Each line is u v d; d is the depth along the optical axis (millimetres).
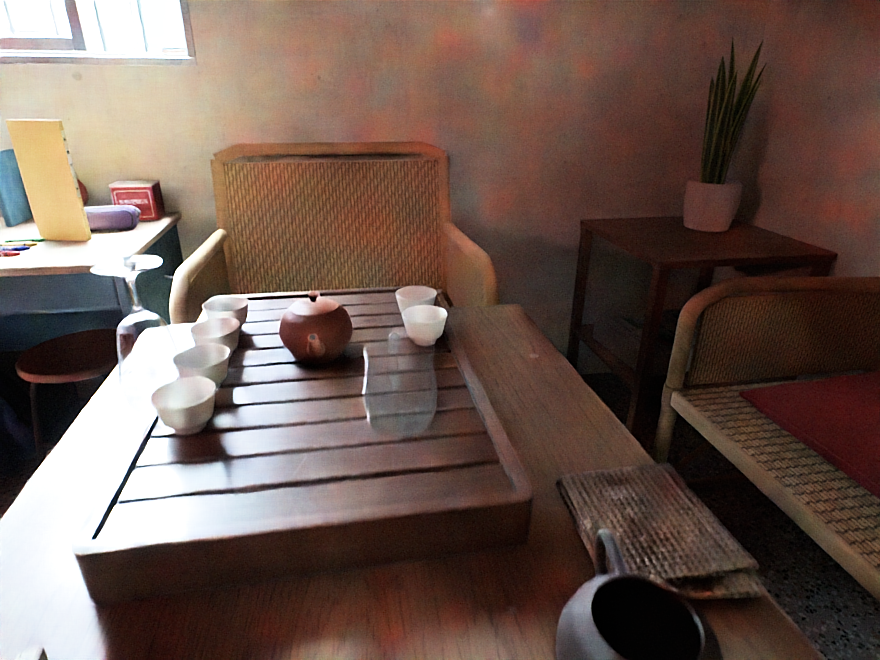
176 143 1442
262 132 1467
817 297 1078
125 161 1437
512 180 1639
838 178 1388
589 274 1809
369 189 1506
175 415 480
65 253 1129
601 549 391
